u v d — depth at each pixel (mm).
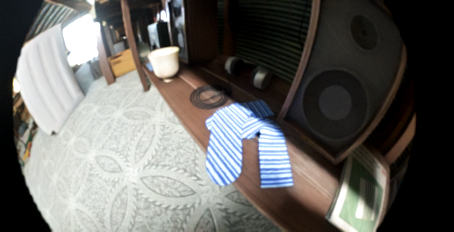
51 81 334
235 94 401
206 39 567
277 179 189
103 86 921
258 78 385
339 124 172
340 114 168
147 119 586
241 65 479
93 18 508
